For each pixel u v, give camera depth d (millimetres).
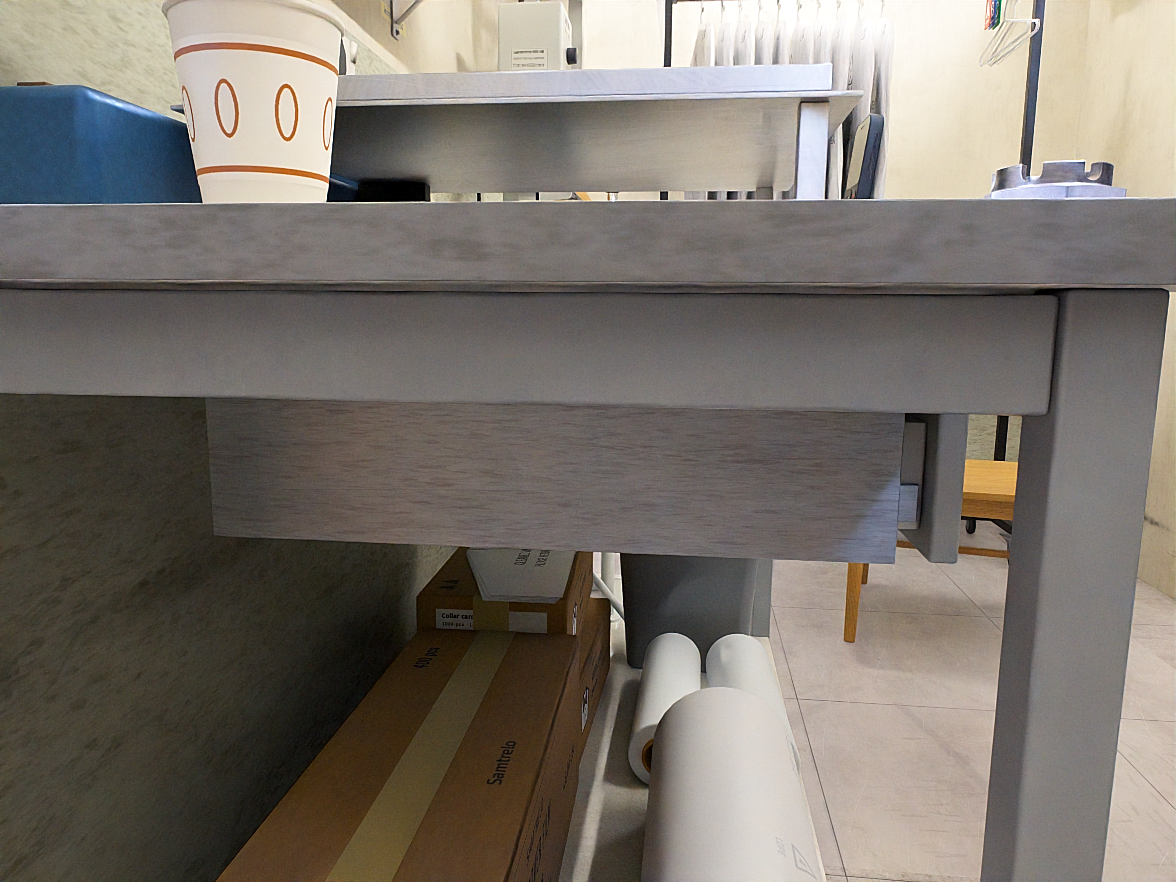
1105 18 3087
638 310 328
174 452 750
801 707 1828
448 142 544
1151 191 2744
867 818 1427
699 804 796
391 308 340
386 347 342
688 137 522
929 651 2139
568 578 1191
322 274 307
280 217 306
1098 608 320
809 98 425
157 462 726
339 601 1119
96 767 660
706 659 1386
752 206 286
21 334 360
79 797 643
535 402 339
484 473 551
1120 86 2964
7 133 407
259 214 306
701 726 944
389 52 1245
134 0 680
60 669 619
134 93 683
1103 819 333
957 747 1665
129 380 358
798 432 523
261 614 913
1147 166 2773
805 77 424
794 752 1072
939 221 280
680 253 291
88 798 652
